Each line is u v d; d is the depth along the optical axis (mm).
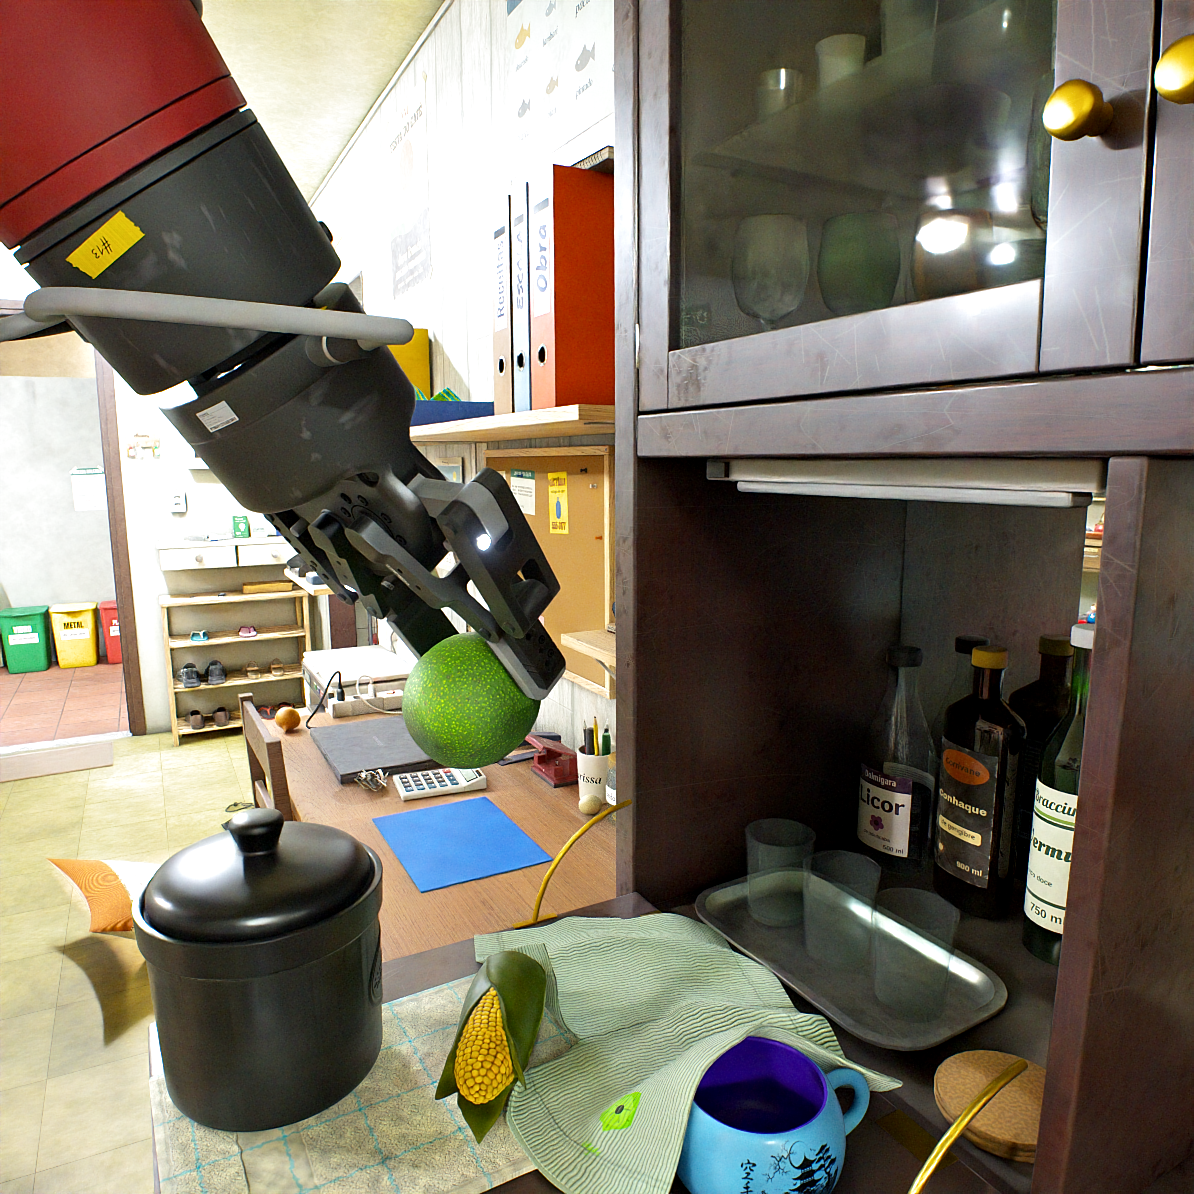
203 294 234
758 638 903
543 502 1875
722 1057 555
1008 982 738
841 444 567
